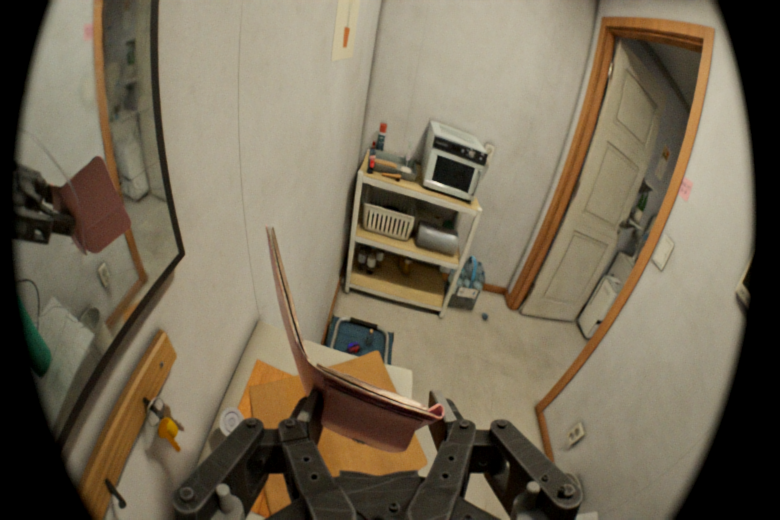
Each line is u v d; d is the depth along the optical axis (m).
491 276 2.052
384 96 1.557
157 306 0.179
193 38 0.174
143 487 0.109
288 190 0.549
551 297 1.850
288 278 0.643
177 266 0.213
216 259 0.296
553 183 1.613
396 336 1.594
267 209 0.452
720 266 0.252
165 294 0.193
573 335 1.828
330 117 0.796
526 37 1.262
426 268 2.023
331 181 1.000
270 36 0.324
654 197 1.471
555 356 1.627
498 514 0.789
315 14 0.469
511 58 1.339
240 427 0.079
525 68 1.347
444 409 0.111
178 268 0.215
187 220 0.225
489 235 1.888
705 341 0.269
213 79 0.225
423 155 1.610
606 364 0.810
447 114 1.557
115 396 0.104
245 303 0.402
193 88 0.195
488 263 1.999
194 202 0.234
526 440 0.073
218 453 0.059
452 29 1.329
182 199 0.212
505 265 1.990
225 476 0.051
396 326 1.656
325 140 0.793
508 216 1.800
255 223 0.409
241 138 0.317
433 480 0.059
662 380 0.442
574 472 0.749
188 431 0.218
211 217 0.274
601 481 0.557
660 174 1.363
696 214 0.403
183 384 0.219
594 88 1.162
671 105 1.076
